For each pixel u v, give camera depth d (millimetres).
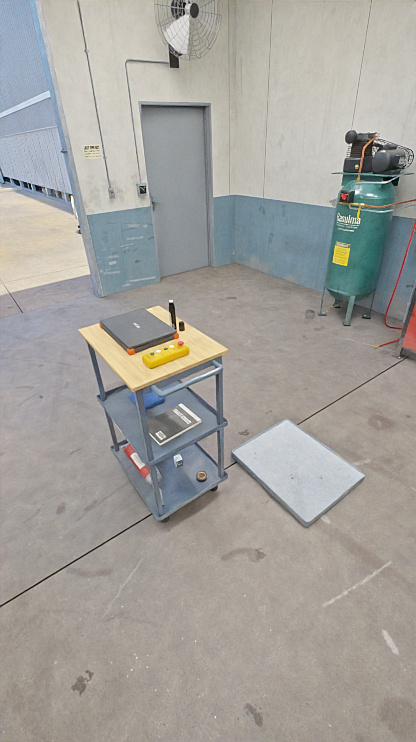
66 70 3363
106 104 3677
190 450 2070
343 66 3301
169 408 1796
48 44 3197
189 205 4862
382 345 3263
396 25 2862
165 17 3647
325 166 3804
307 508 1832
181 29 3501
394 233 3455
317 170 3898
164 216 4716
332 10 3208
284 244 4659
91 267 4378
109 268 4464
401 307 3659
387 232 3215
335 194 3823
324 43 3366
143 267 4736
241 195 4991
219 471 1868
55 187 12282
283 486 1953
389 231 3488
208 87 4215
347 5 3096
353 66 3231
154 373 1315
